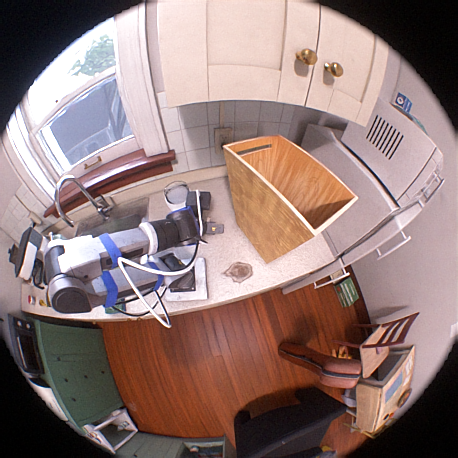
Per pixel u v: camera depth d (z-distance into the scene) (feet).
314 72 0.433
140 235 0.727
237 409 2.510
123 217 2.100
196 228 1.077
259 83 0.526
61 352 1.252
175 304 1.540
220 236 1.962
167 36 0.188
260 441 0.872
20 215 0.946
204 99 0.566
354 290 3.912
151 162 1.729
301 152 1.180
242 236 1.966
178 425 1.949
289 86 0.543
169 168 2.056
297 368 3.182
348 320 3.786
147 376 2.917
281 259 1.819
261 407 2.520
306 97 0.614
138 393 2.482
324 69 0.396
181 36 0.210
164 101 1.202
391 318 2.297
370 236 1.272
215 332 3.842
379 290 2.954
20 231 1.133
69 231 1.967
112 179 1.675
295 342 3.630
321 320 3.907
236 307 4.217
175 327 3.853
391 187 0.923
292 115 1.717
